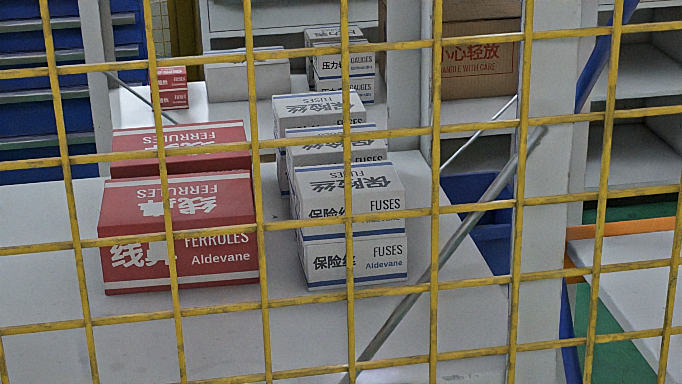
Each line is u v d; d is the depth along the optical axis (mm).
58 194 1034
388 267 864
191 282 866
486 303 839
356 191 836
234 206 864
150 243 847
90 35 2056
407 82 1082
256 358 778
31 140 3568
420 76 1082
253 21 3540
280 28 3564
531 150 685
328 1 3553
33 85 3526
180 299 855
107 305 849
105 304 851
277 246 930
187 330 814
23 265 910
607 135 629
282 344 794
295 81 2526
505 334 799
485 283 661
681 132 4210
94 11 2039
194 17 4116
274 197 1018
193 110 2372
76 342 803
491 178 2718
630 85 3961
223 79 2391
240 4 3511
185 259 856
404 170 1066
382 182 850
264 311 640
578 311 3439
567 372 1192
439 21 585
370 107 2364
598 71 1050
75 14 3802
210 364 773
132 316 632
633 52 4298
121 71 3554
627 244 1248
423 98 1078
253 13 3530
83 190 1041
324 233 843
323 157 907
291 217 974
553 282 729
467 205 638
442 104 2370
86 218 987
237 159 954
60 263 912
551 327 744
